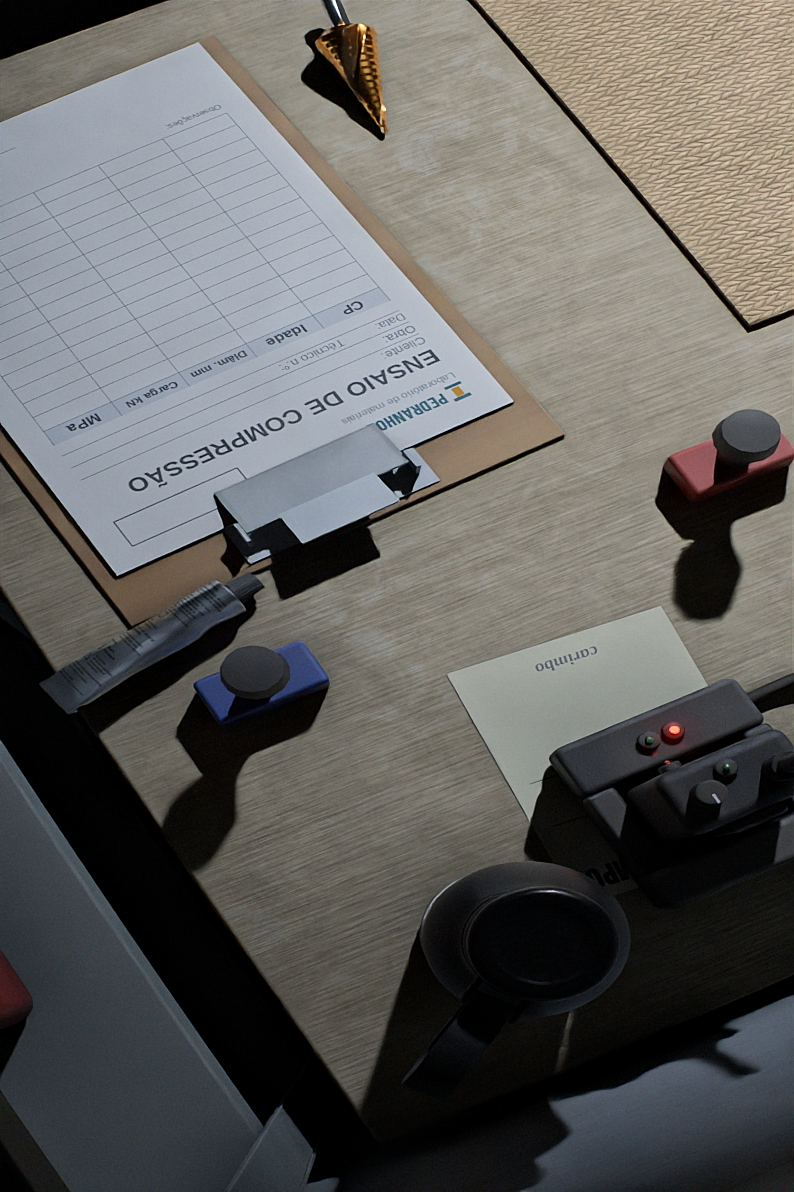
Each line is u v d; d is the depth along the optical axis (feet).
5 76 3.191
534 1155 2.295
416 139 3.154
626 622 2.947
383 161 3.144
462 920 2.192
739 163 3.127
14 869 2.633
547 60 3.177
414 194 3.129
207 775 2.894
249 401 3.022
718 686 2.791
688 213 3.104
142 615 2.945
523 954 2.004
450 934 2.200
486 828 2.872
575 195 3.127
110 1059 2.568
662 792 2.470
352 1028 2.799
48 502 2.990
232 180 3.118
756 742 2.480
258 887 2.852
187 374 3.033
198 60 3.176
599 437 3.022
